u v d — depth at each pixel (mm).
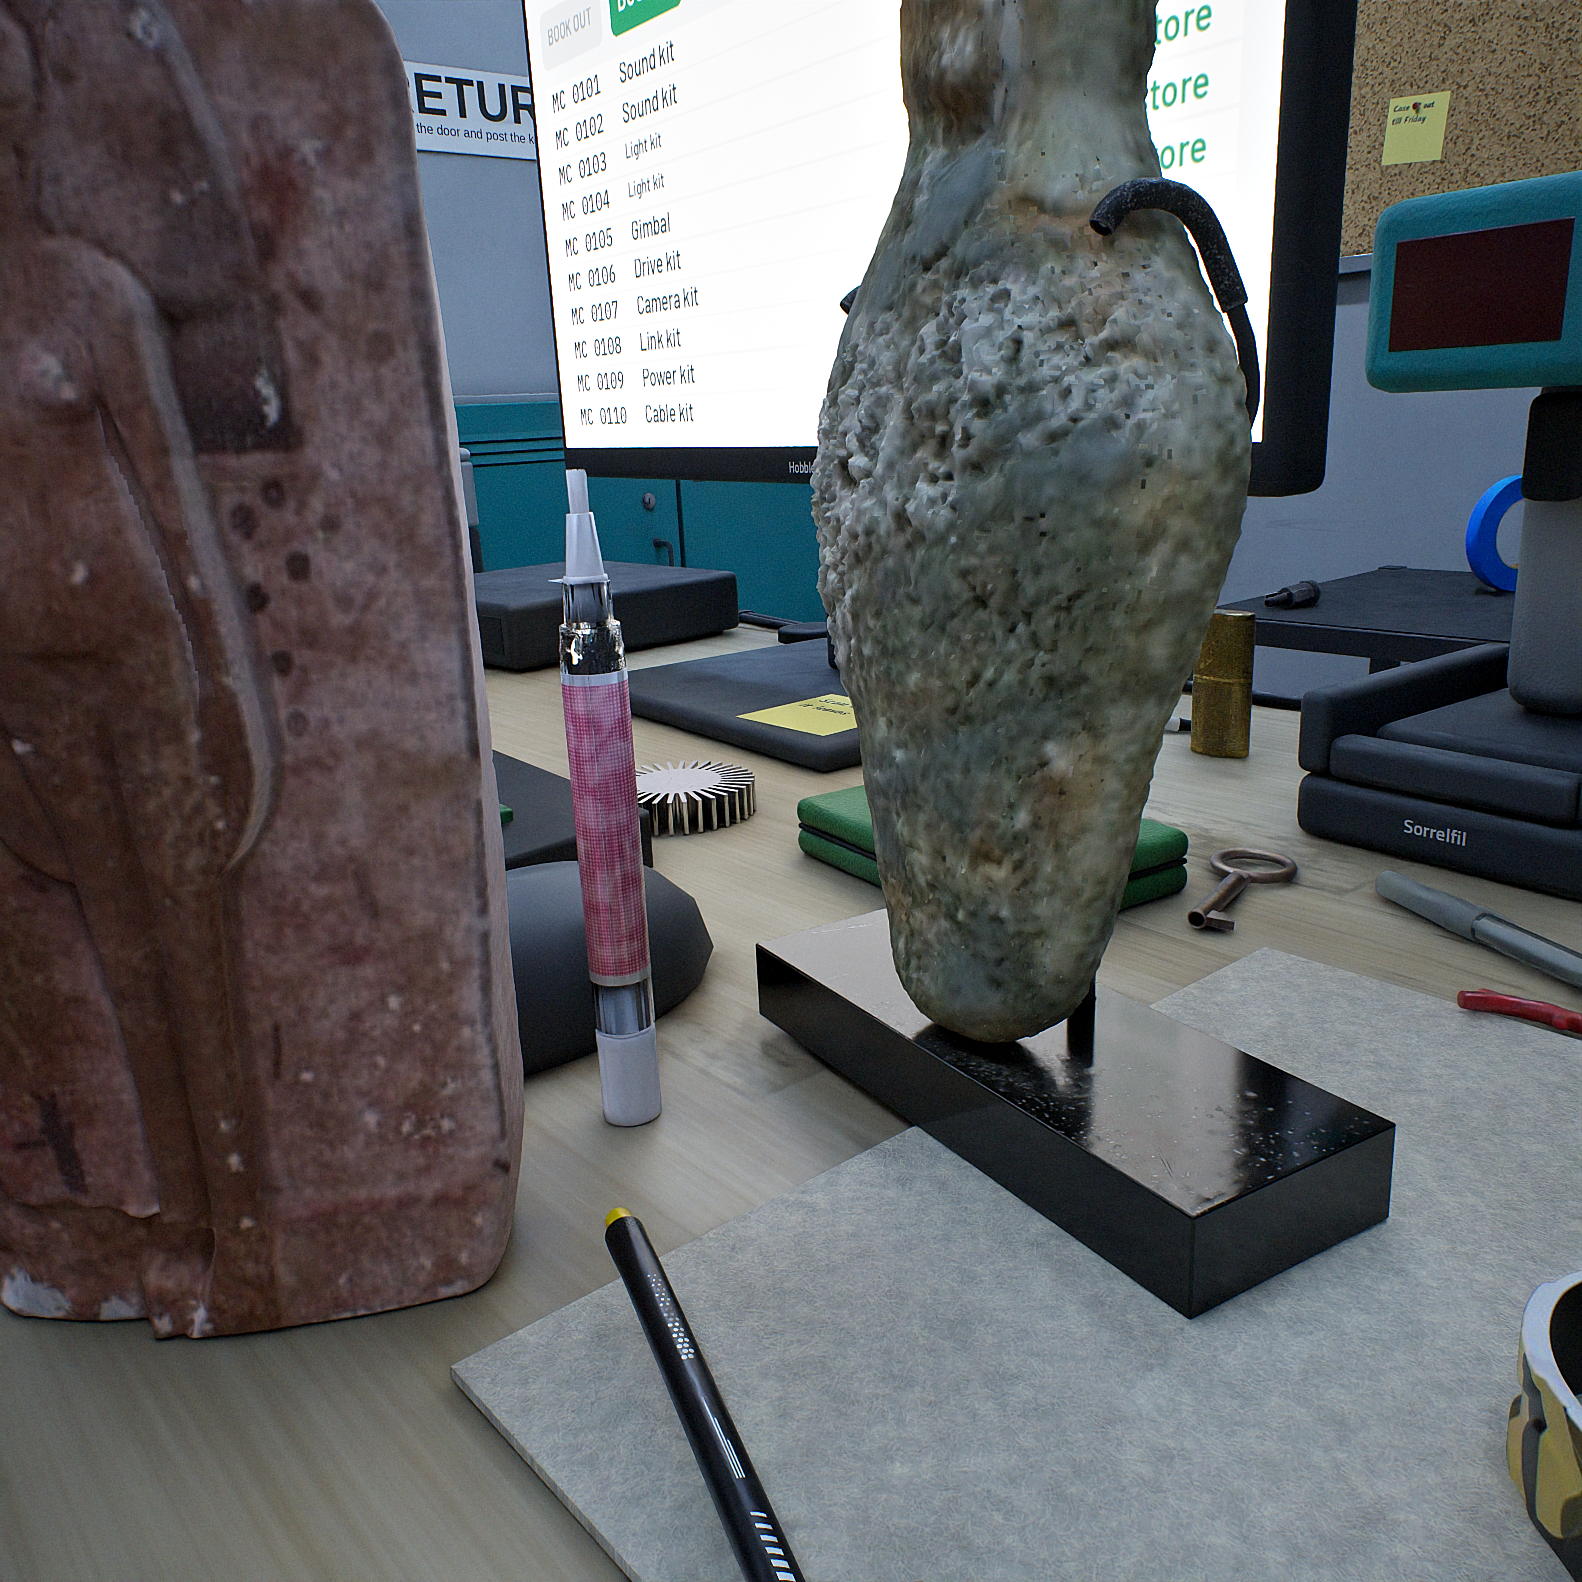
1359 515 1884
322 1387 217
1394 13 1705
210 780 202
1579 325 351
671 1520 184
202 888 206
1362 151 1768
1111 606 213
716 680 701
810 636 859
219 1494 197
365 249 192
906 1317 222
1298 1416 197
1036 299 213
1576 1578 168
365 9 186
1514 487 1522
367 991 220
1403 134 1725
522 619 799
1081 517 211
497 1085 231
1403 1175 255
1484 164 1662
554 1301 235
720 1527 182
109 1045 217
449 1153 231
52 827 203
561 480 2014
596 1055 324
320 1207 226
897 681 253
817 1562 176
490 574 956
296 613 202
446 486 204
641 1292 213
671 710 649
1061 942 241
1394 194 1748
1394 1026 313
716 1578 175
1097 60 211
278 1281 228
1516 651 443
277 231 189
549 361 2474
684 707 643
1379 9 1717
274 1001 217
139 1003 208
